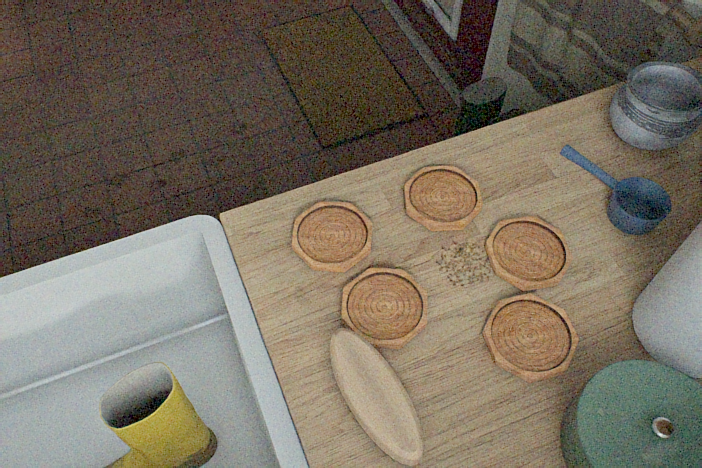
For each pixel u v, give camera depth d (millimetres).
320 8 2507
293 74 2271
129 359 962
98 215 1923
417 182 827
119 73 2295
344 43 2363
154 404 766
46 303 803
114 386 682
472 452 636
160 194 1969
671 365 677
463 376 682
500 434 646
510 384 677
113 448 885
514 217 805
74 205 1946
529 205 815
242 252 778
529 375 668
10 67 2319
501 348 691
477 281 751
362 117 2138
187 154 2064
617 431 579
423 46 2359
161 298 898
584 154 865
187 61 2334
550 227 778
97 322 881
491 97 1776
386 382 630
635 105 818
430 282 750
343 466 629
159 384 732
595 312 725
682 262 609
